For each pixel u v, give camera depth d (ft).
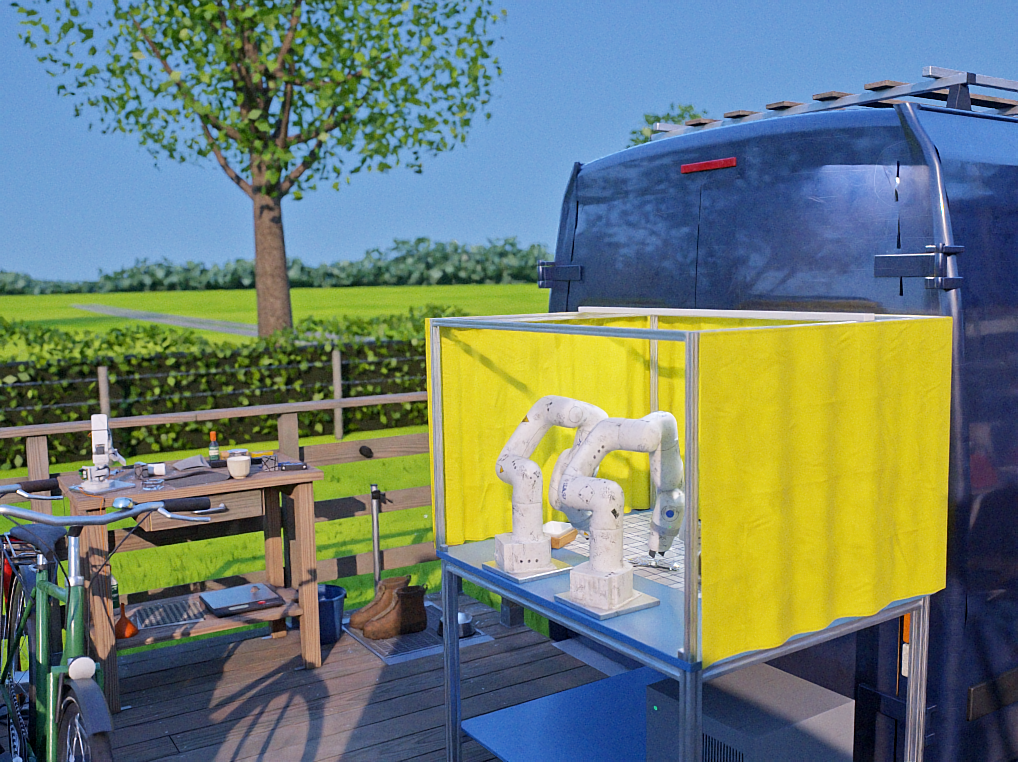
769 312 7.824
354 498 14.978
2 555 9.656
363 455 14.997
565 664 12.821
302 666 12.896
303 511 12.555
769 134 10.067
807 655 10.019
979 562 8.637
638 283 11.861
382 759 10.335
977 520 8.558
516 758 8.771
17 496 12.459
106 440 11.727
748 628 6.584
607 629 7.116
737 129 10.483
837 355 6.868
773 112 11.640
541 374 9.866
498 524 9.662
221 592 13.092
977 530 8.572
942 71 9.730
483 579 8.615
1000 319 8.682
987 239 8.694
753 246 10.256
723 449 6.311
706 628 6.311
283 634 13.976
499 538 8.495
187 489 11.645
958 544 8.505
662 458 8.059
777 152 9.989
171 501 7.553
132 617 12.433
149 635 11.784
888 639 9.161
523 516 8.371
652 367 10.503
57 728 6.894
